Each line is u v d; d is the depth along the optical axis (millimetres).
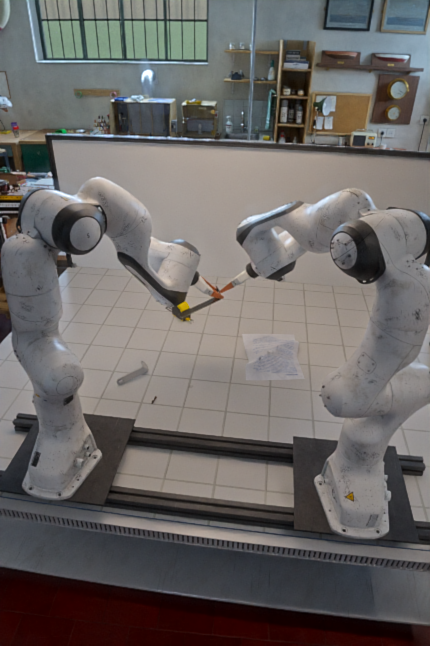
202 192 1960
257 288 2095
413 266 791
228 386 1524
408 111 4468
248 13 4137
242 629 1544
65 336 1746
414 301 782
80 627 1536
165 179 1948
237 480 1207
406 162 1783
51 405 1035
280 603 1409
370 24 4082
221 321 1857
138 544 1567
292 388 1521
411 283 775
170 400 1461
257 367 1577
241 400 1468
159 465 1244
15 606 1585
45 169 4527
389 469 1188
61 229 831
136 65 4463
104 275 2175
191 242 2100
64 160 1955
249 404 1453
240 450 1253
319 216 914
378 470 1044
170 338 1749
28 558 1511
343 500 1031
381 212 835
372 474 1037
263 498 1162
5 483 1126
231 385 1528
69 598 1617
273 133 4586
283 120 4198
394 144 4678
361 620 1572
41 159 4472
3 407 1416
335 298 2032
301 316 1900
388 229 788
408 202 1870
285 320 1872
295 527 1045
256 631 1540
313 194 1904
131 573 1480
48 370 934
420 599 1419
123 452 1225
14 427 1326
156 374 1568
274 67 4375
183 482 1198
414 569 1046
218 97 4572
